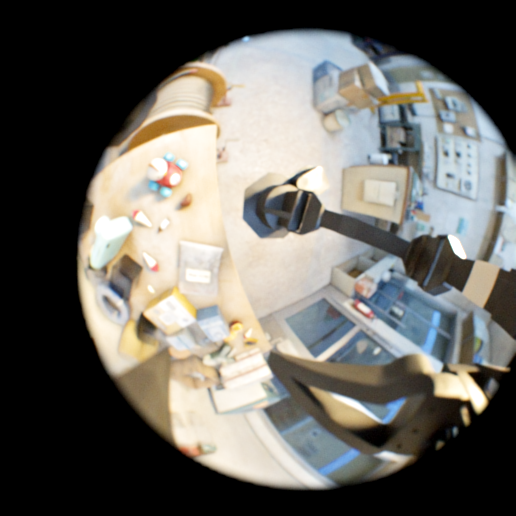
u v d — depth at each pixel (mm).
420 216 1366
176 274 250
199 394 316
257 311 1509
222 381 480
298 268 1633
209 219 268
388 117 1107
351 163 1401
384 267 2028
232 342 477
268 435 366
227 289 379
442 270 117
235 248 1051
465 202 919
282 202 296
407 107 701
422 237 191
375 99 482
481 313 802
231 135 588
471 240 993
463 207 982
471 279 62
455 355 659
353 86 370
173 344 239
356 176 1265
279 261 1412
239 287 405
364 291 1676
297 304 1859
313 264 1773
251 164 814
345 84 388
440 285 116
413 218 1090
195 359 338
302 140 929
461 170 733
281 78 394
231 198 853
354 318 1603
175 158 137
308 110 757
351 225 240
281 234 415
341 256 2118
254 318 504
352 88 398
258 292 1404
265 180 306
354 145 1282
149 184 108
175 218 205
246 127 612
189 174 183
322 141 1038
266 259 1301
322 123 914
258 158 819
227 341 456
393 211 1078
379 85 275
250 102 475
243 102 446
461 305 1250
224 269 349
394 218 1096
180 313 243
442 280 113
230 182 789
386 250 229
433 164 1139
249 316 482
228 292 385
